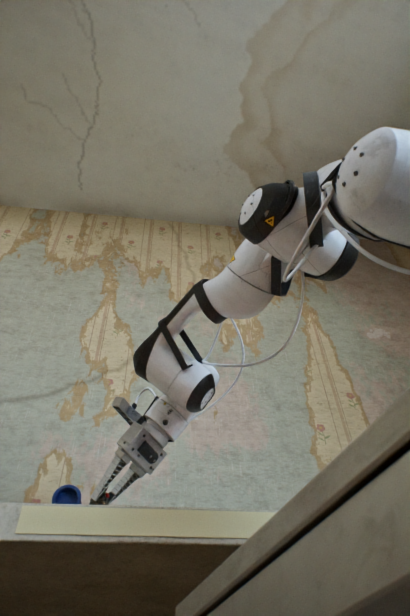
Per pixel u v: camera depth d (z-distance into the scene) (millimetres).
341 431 1462
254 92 1898
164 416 1004
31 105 1900
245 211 776
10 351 1532
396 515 165
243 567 249
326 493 202
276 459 1357
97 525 440
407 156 436
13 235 2017
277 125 1988
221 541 445
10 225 2071
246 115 1956
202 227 2264
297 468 1344
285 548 227
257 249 866
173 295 1852
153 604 540
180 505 1219
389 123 1998
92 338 1622
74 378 1483
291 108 1944
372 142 455
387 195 444
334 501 197
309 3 1703
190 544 440
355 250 798
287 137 2023
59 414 1377
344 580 180
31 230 2063
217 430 1406
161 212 2240
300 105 1937
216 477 1291
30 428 1331
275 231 760
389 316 1929
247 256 874
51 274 1853
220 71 1842
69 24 1720
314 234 742
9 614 546
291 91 1900
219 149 2048
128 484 1004
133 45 1772
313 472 1341
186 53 1796
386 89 1907
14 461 1251
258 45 1786
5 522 433
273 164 2101
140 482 1252
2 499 1172
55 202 2186
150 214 2245
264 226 755
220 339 1700
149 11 1702
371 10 1724
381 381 1645
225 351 1657
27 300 1724
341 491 194
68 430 1341
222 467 1316
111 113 1932
